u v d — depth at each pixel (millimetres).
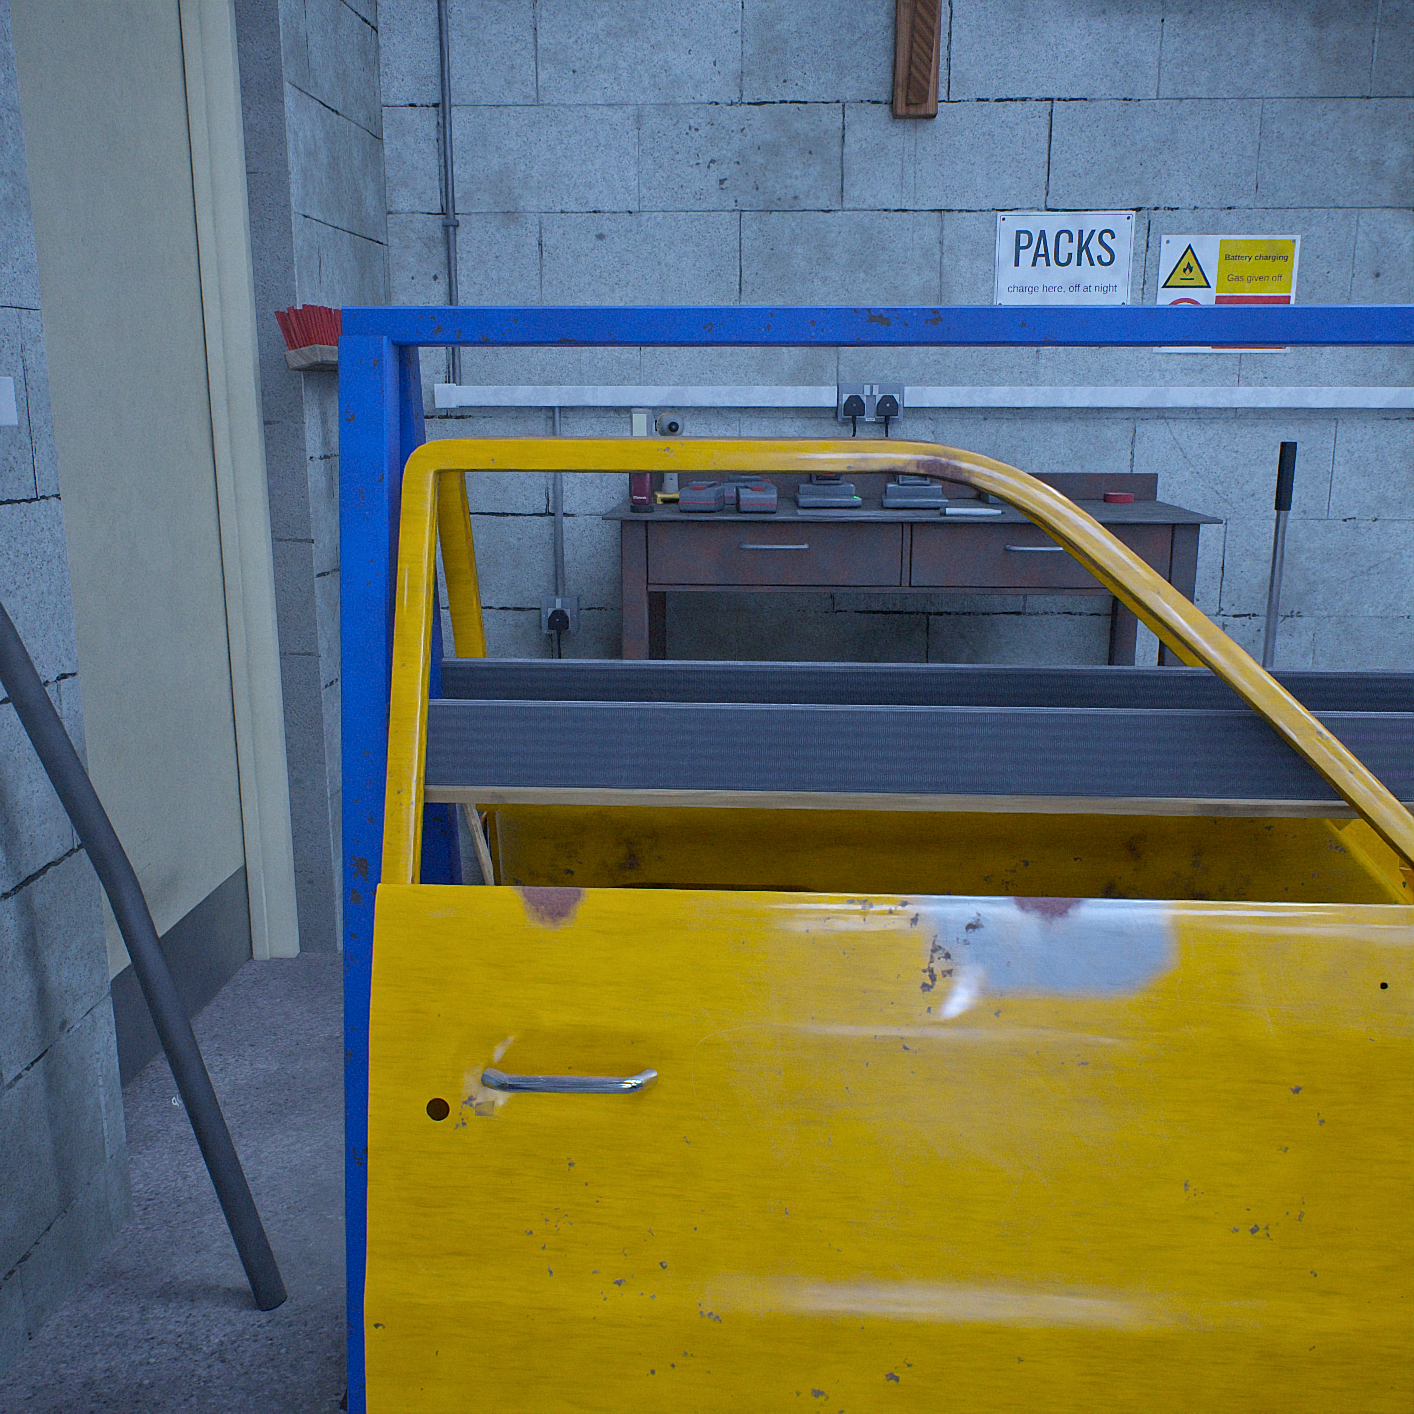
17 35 1950
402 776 1094
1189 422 3164
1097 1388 1031
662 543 2770
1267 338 1090
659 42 3046
